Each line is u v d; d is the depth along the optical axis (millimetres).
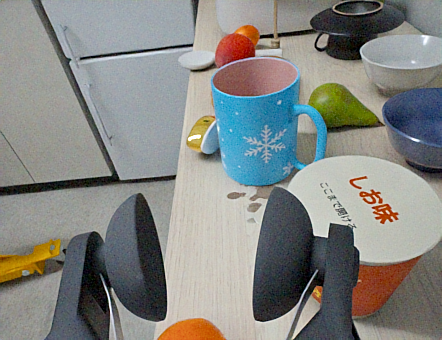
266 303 86
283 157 383
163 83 1203
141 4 1035
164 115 1290
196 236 358
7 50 1121
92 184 1583
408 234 207
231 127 359
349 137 454
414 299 281
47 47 1114
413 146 346
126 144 1379
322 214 226
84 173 1473
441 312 272
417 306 277
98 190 1545
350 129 467
